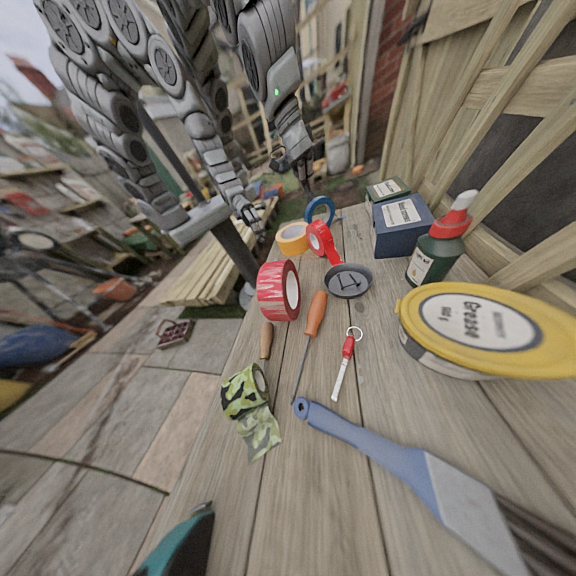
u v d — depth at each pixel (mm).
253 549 184
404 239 318
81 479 1070
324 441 205
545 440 176
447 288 206
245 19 299
